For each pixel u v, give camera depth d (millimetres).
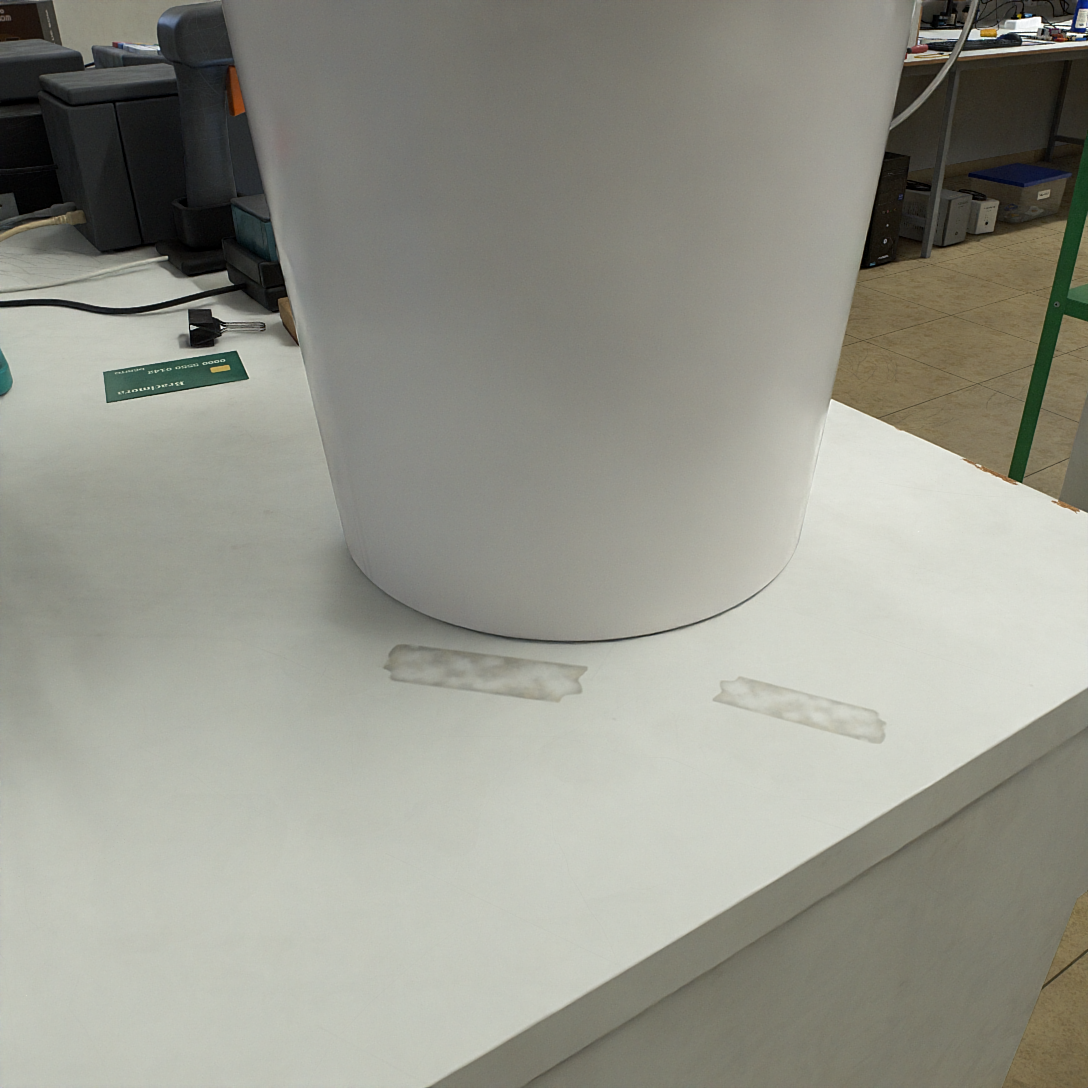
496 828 318
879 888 356
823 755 342
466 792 331
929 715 358
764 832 314
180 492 512
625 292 315
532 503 361
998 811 387
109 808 327
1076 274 3961
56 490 517
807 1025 375
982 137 5508
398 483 379
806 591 426
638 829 316
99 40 3082
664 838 313
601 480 354
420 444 362
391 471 378
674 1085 335
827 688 372
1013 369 3126
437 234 311
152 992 269
